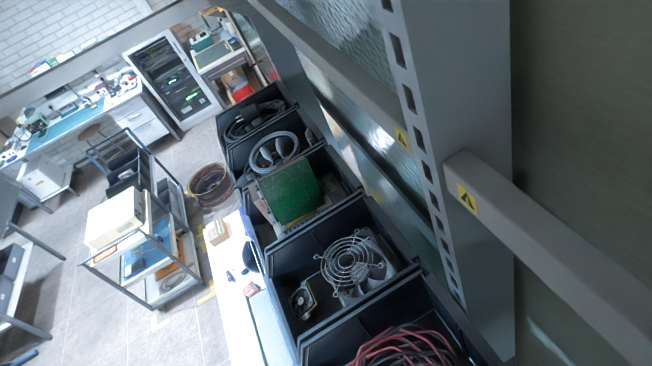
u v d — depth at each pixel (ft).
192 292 10.216
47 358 10.414
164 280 10.053
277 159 2.710
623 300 0.533
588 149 0.955
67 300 11.728
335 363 1.635
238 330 6.178
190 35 15.819
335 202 2.072
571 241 0.612
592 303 0.564
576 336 1.593
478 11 0.640
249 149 2.635
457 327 1.368
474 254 1.114
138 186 9.981
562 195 1.156
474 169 0.775
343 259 1.790
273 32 2.757
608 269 0.566
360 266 1.698
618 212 0.978
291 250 1.875
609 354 1.419
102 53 2.416
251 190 2.117
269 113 3.027
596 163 0.956
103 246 8.715
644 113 0.762
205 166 12.925
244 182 2.411
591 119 0.895
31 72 13.875
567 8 0.794
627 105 0.788
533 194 1.303
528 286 1.772
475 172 0.769
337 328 1.475
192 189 12.597
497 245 1.138
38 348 10.784
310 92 3.150
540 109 1.038
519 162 1.276
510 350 1.776
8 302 10.570
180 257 10.363
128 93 14.401
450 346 1.467
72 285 12.127
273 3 1.891
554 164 1.111
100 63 2.443
